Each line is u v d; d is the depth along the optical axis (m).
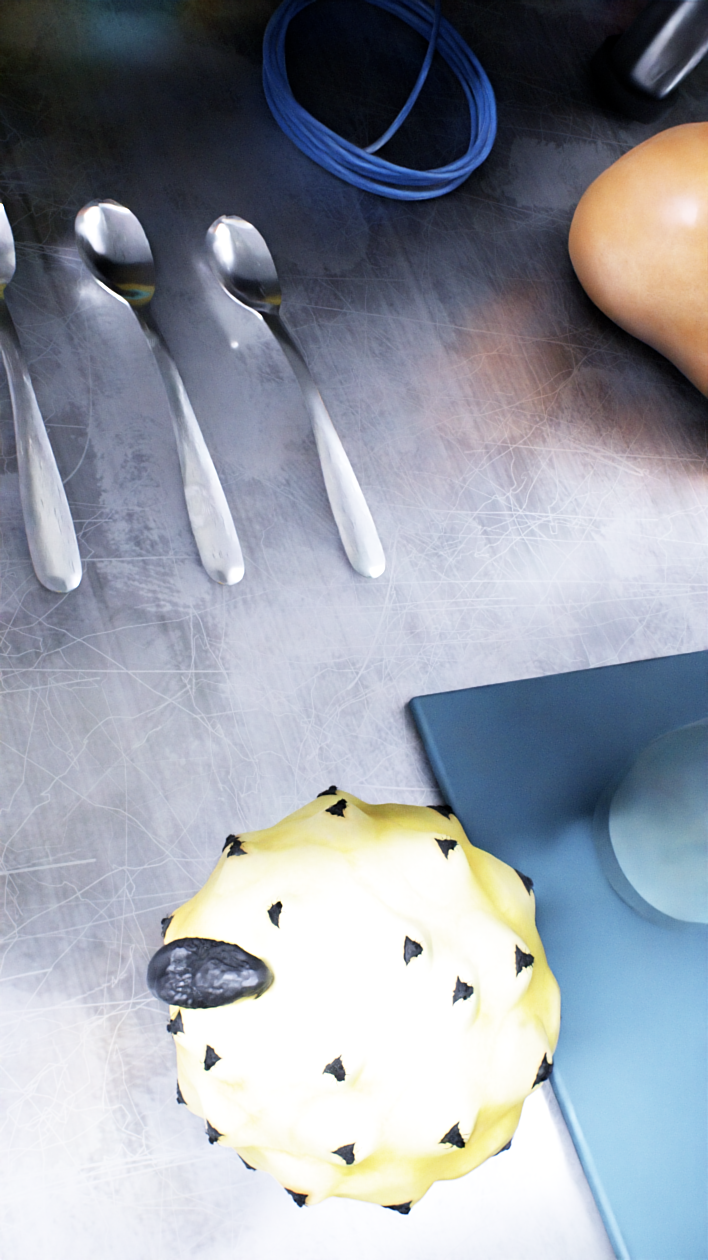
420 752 0.351
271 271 0.398
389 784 0.342
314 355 0.396
